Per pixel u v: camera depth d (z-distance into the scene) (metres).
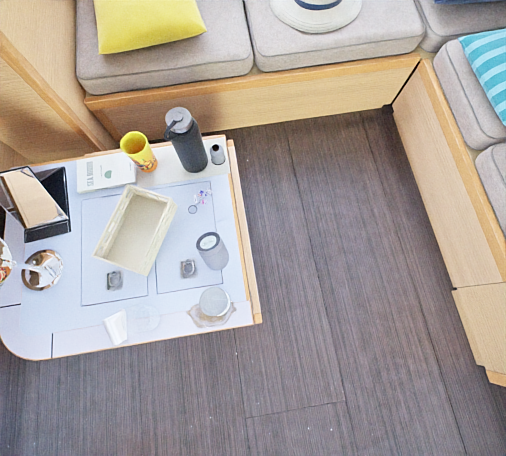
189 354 1.173
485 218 0.966
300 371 1.152
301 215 1.336
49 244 0.905
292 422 1.103
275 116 1.366
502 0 1.064
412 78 1.230
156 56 1.045
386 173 1.393
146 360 1.168
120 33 0.965
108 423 1.107
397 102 1.361
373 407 1.115
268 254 1.286
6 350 1.183
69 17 1.094
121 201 0.870
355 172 1.396
